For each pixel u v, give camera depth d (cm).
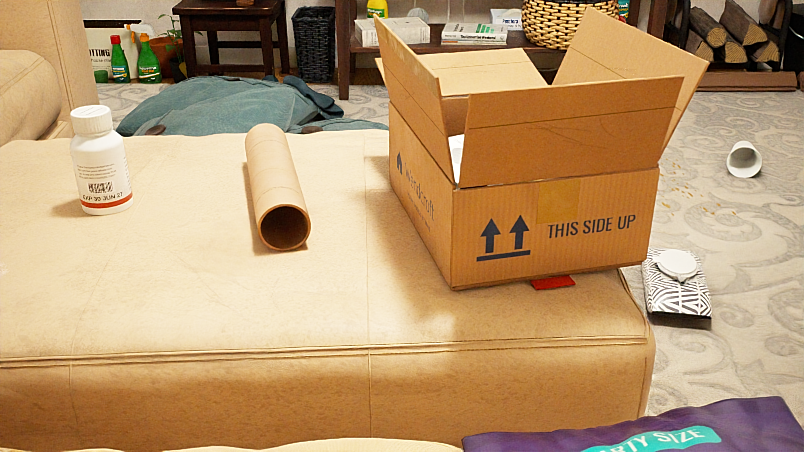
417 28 280.6
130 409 83.7
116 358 83.0
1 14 180.3
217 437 86.0
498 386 85.4
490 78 114.7
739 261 182.7
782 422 57.2
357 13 317.5
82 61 197.7
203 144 130.7
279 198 96.8
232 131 195.6
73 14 193.6
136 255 97.3
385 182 115.7
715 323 160.4
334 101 268.2
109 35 304.4
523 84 114.0
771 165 232.9
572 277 93.3
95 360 83.0
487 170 82.8
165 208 108.0
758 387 142.4
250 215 106.5
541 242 89.1
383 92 294.6
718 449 52.2
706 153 241.2
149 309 86.8
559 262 91.0
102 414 83.7
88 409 83.4
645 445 53.9
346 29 274.8
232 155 126.0
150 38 322.8
